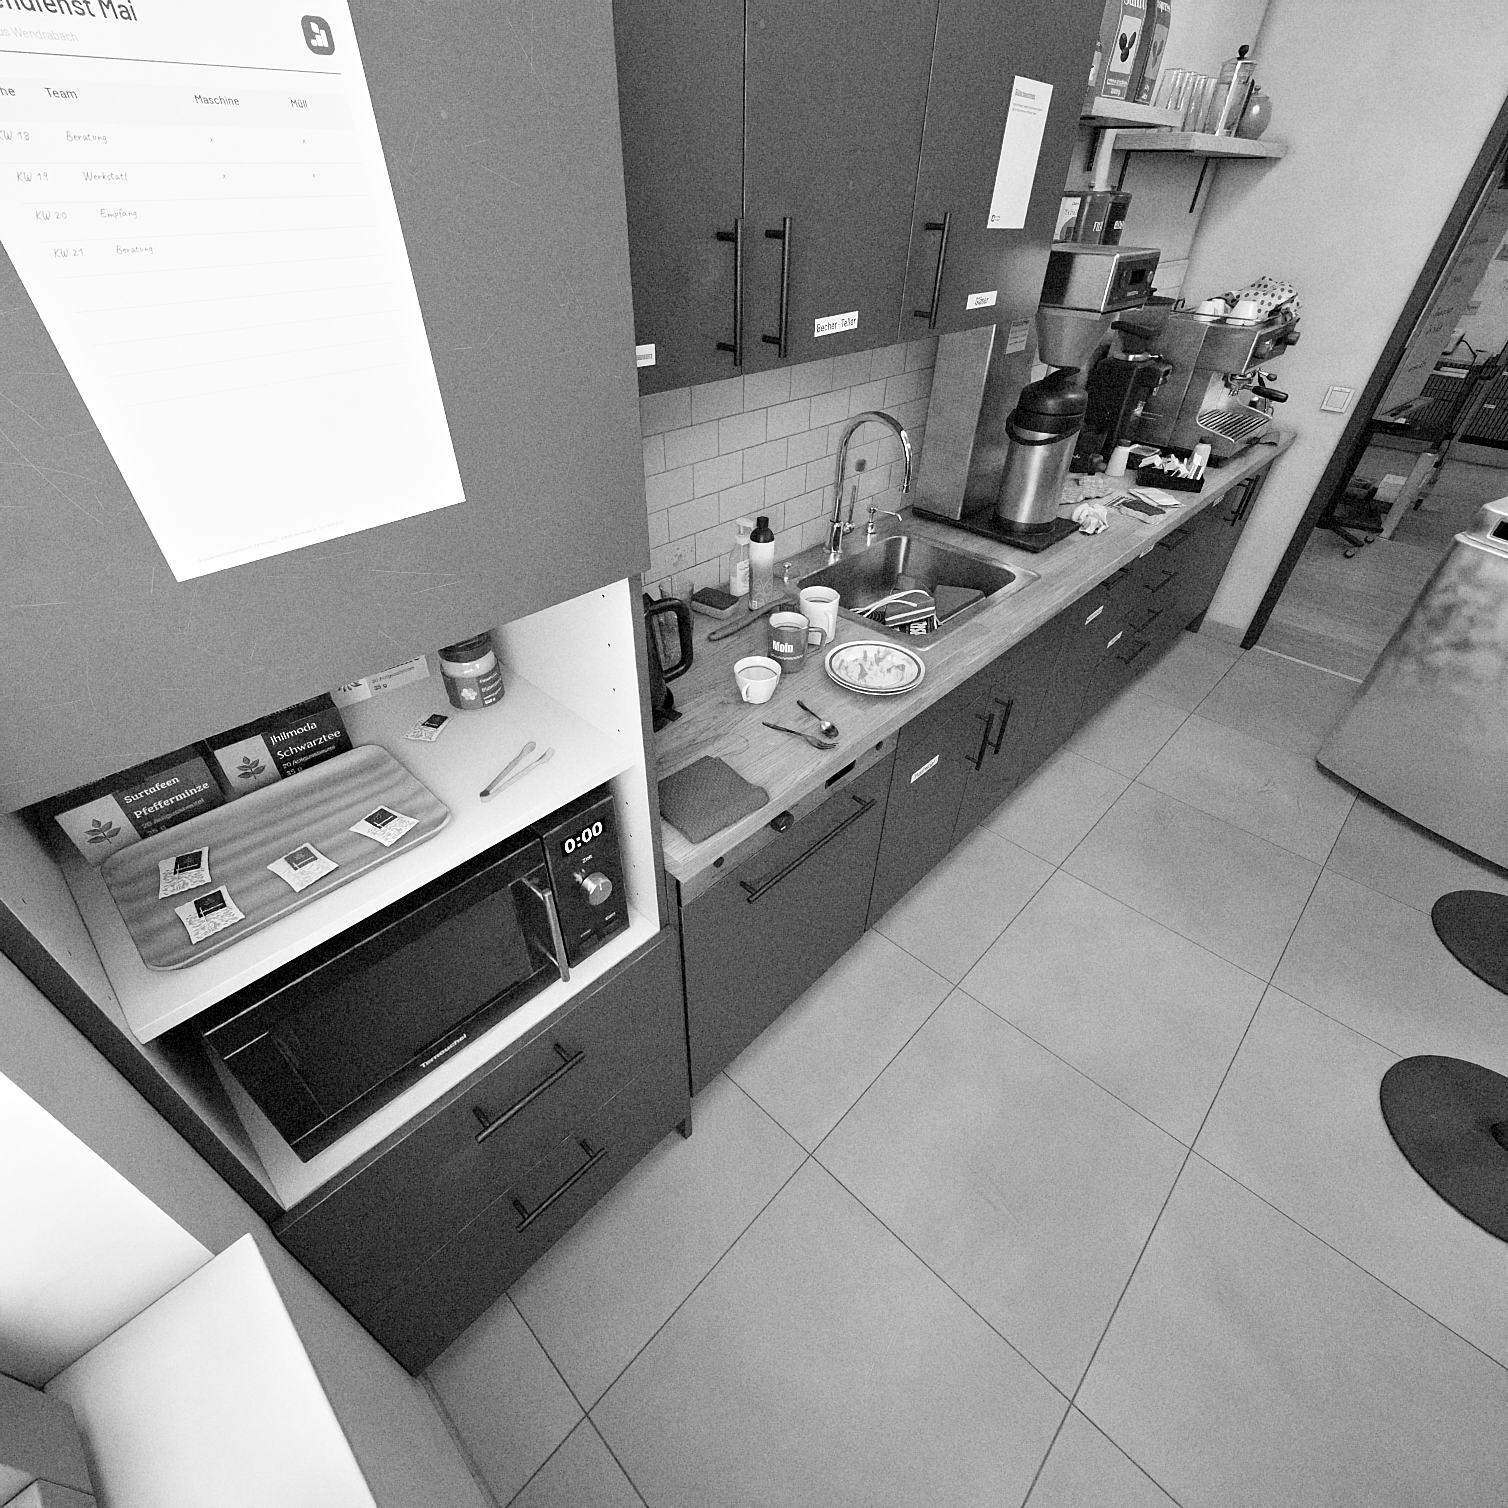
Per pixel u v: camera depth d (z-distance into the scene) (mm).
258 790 866
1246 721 2962
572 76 530
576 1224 1508
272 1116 803
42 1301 488
